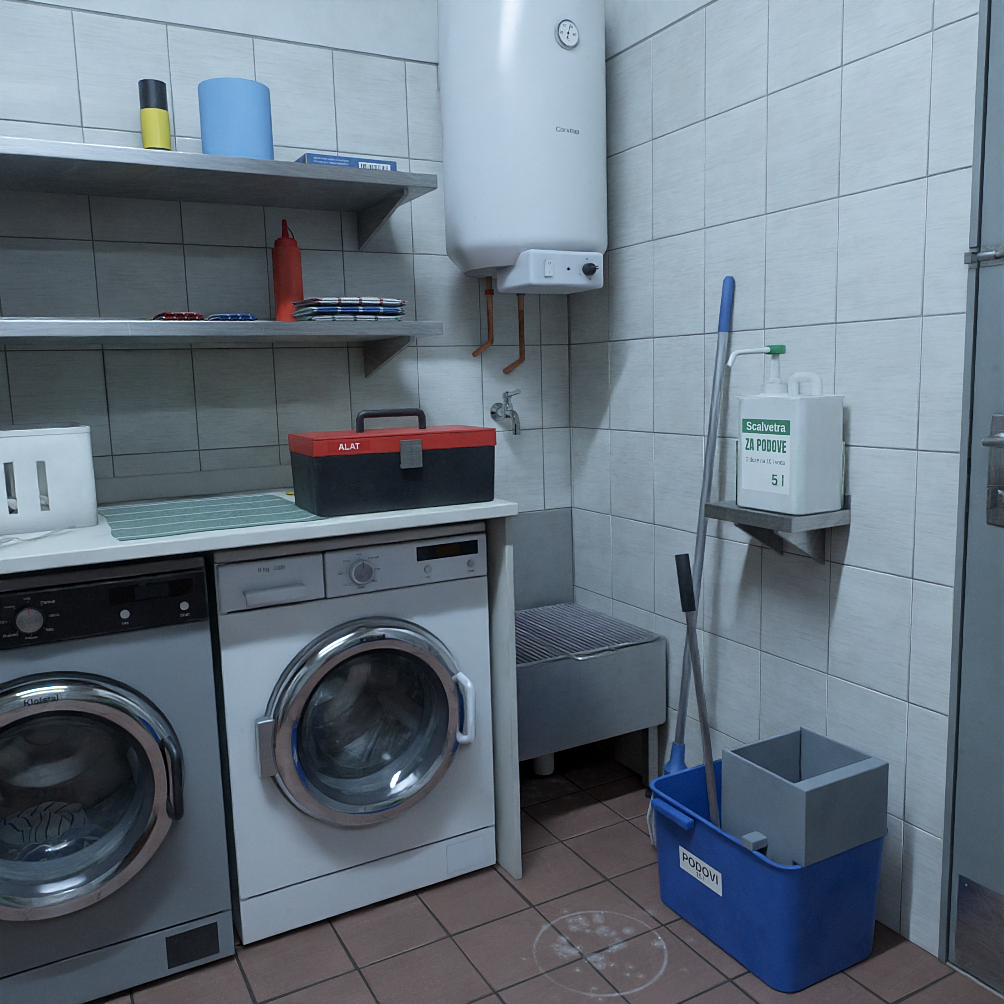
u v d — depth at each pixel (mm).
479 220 2203
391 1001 1706
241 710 1803
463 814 2083
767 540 2012
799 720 2052
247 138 2010
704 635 2316
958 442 1640
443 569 1983
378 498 1863
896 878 1853
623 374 2518
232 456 2301
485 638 2059
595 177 2241
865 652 1869
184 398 2228
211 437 2270
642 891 2044
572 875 2118
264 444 2336
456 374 2579
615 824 2348
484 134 2164
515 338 2659
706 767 1812
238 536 1672
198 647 1728
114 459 2166
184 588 1699
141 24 2091
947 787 1723
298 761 1829
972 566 1640
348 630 1865
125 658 1666
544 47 2118
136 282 2147
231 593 1763
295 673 1816
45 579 1585
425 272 2499
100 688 1617
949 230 1617
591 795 2517
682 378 2299
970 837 1695
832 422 1806
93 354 2119
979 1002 1659
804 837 1624
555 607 2725
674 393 2332
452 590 2004
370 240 2340
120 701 1629
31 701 1553
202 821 1769
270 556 1796
